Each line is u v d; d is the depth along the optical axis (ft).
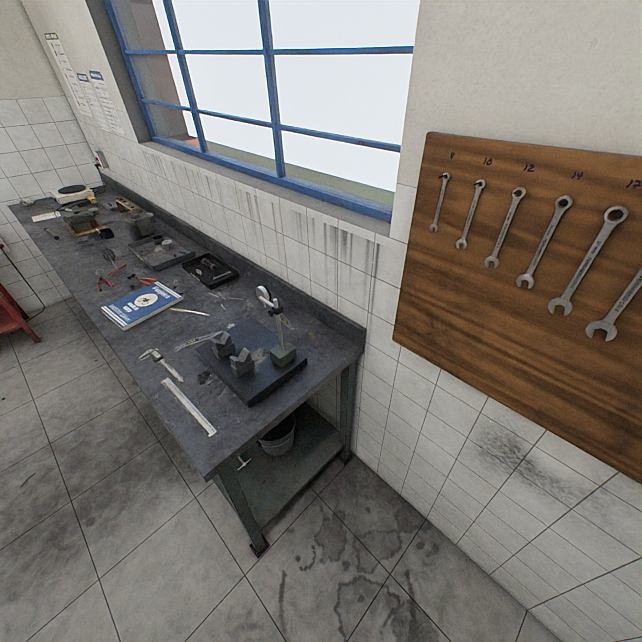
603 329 2.067
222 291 5.077
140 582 4.648
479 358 2.847
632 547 2.759
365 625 4.245
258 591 4.525
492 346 2.695
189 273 5.465
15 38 7.181
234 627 4.265
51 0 5.883
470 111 2.064
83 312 9.458
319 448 5.485
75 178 8.856
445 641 4.127
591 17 1.557
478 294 2.557
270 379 3.487
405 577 4.600
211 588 4.567
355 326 3.920
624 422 2.253
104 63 5.587
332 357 3.934
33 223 7.246
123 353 4.081
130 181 7.710
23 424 6.663
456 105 2.103
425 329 3.137
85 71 6.368
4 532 5.200
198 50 4.116
